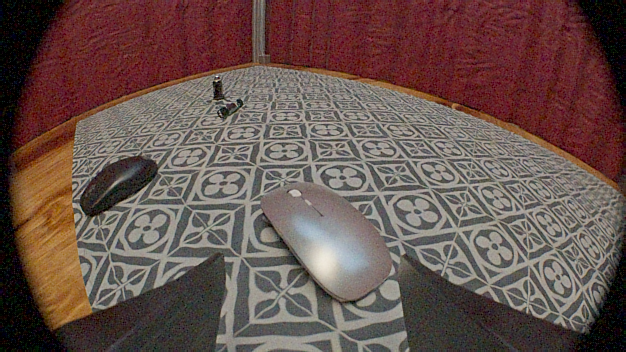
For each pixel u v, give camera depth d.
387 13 0.584
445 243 0.168
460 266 0.148
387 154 0.284
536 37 0.356
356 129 0.342
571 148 0.392
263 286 0.134
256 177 0.229
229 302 0.122
